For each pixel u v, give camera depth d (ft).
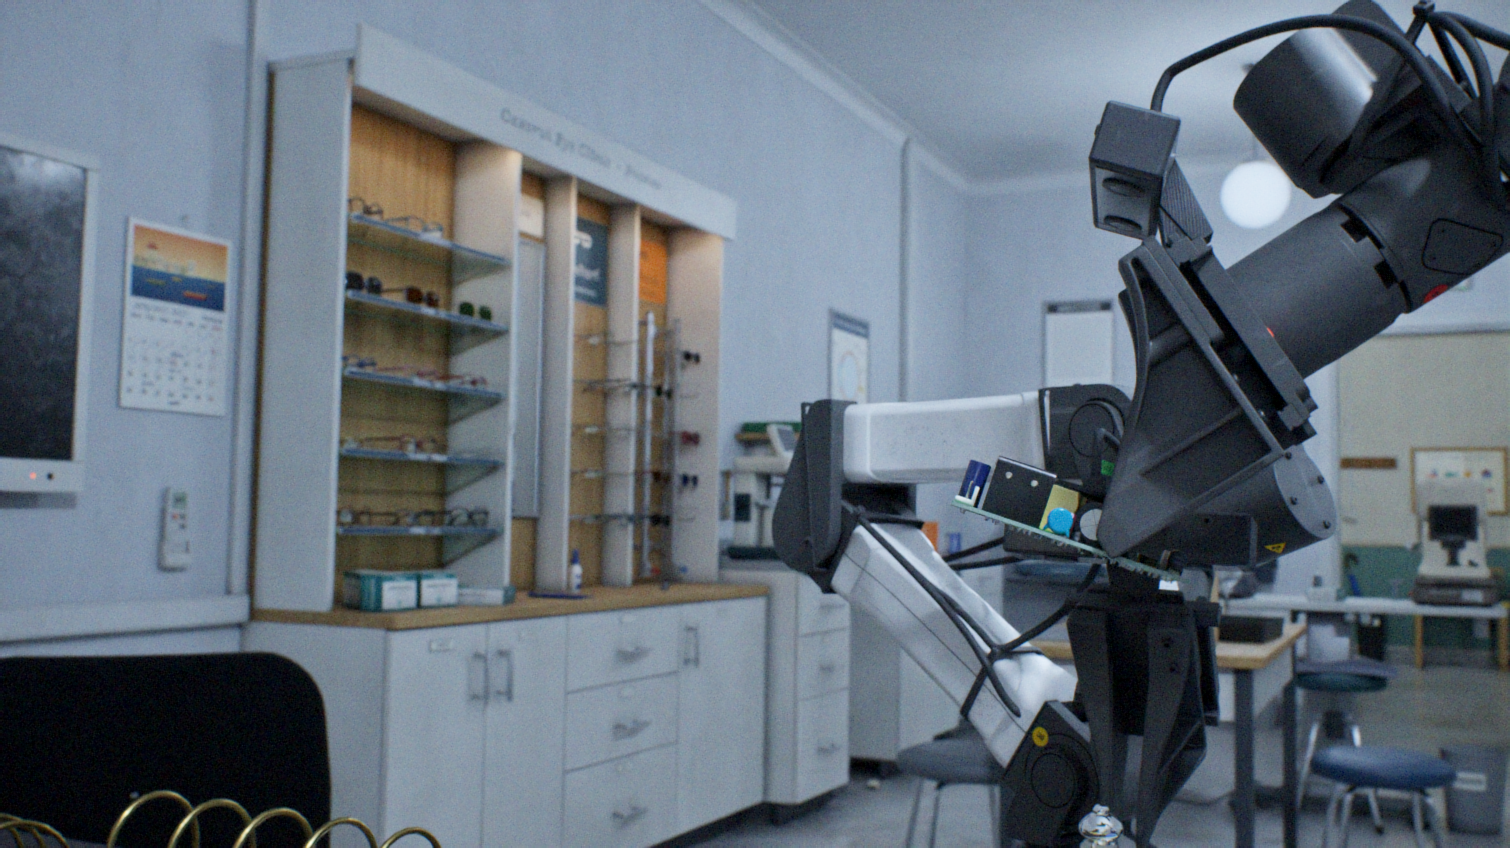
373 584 10.285
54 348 8.901
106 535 9.509
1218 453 1.852
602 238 15.021
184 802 2.797
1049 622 2.905
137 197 9.777
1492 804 15.593
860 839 14.846
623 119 15.734
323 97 10.561
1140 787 2.395
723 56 18.008
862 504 3.330
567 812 11.928
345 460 11.429
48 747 5.786
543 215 14.047
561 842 11.858
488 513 12.188
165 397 9.932
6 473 8.567
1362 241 1.849
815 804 16.301
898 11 18.350
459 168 12.760
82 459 9.052
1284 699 12.860
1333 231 1.871
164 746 5.976
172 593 10.000
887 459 3.195
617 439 14.971
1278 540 2.513
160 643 9.900
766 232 19.107
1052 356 26.494
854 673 18.614
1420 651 34.506
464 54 13.138
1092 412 2.737
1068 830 2.748
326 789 6.091
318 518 10.303
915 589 3.121
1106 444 2.709
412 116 11.967
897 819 15.878
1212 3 17.893
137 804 2.699
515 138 12.183
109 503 9.534
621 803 12.723
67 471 8.951
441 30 12.835
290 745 6.086
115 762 5.893
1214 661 2.490
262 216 10.745
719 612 14.529
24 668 5.820
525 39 14.036
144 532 9.790
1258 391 1.928
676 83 16.863
